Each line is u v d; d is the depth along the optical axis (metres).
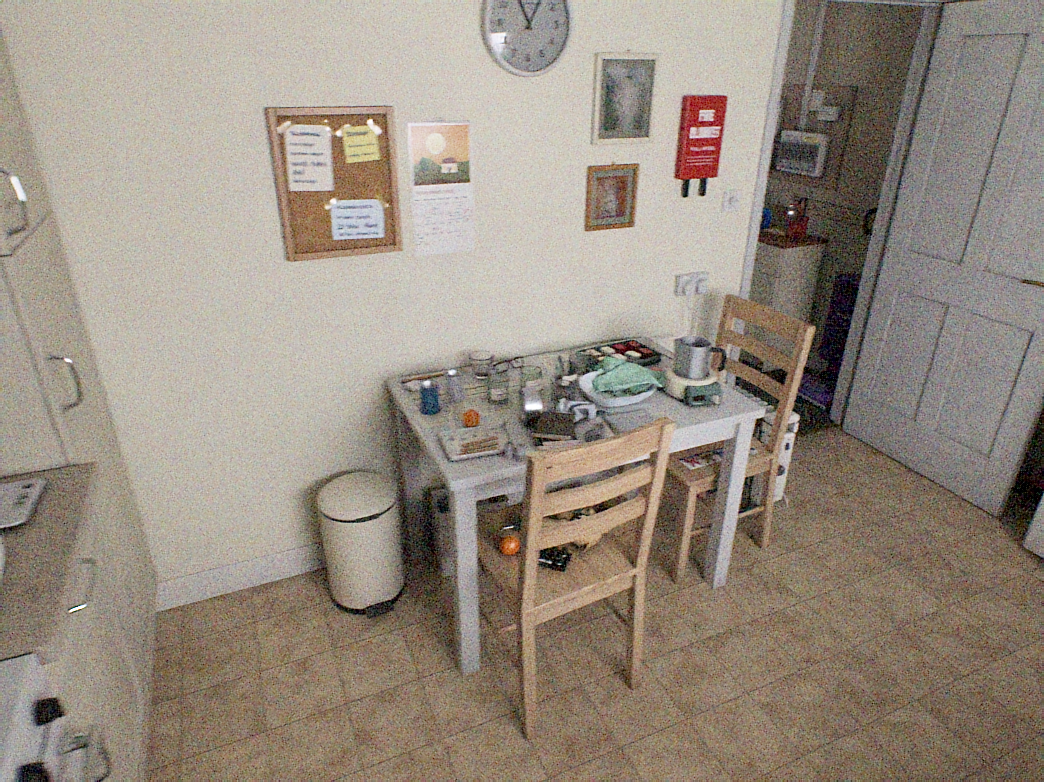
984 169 2.714
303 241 2.064
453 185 2.200
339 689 2.079
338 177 2.032
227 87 1.838
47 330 1.526
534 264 2.440
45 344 1.480
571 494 1.632
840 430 3.587
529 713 1.894
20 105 1.634
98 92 1.728
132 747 1.594
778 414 2.449
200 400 2.143
